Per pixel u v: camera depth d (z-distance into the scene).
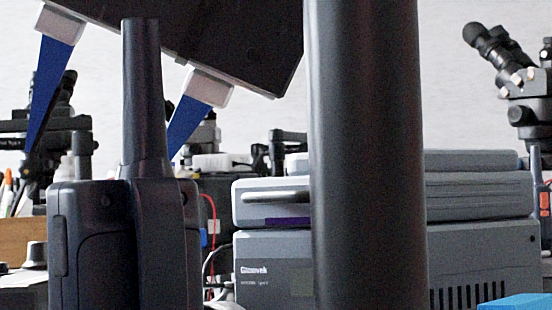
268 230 0.970
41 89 0.599
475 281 0.992
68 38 0.589
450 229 0.972
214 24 0.574
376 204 0.423
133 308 0.502
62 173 3.062
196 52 0.577
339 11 0.426
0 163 5.044
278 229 0.966
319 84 0.430
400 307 0.423
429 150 0.966
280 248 0.959
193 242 0.522
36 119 0.603
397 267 0.423
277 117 4.618
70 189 0.501
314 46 0.432
